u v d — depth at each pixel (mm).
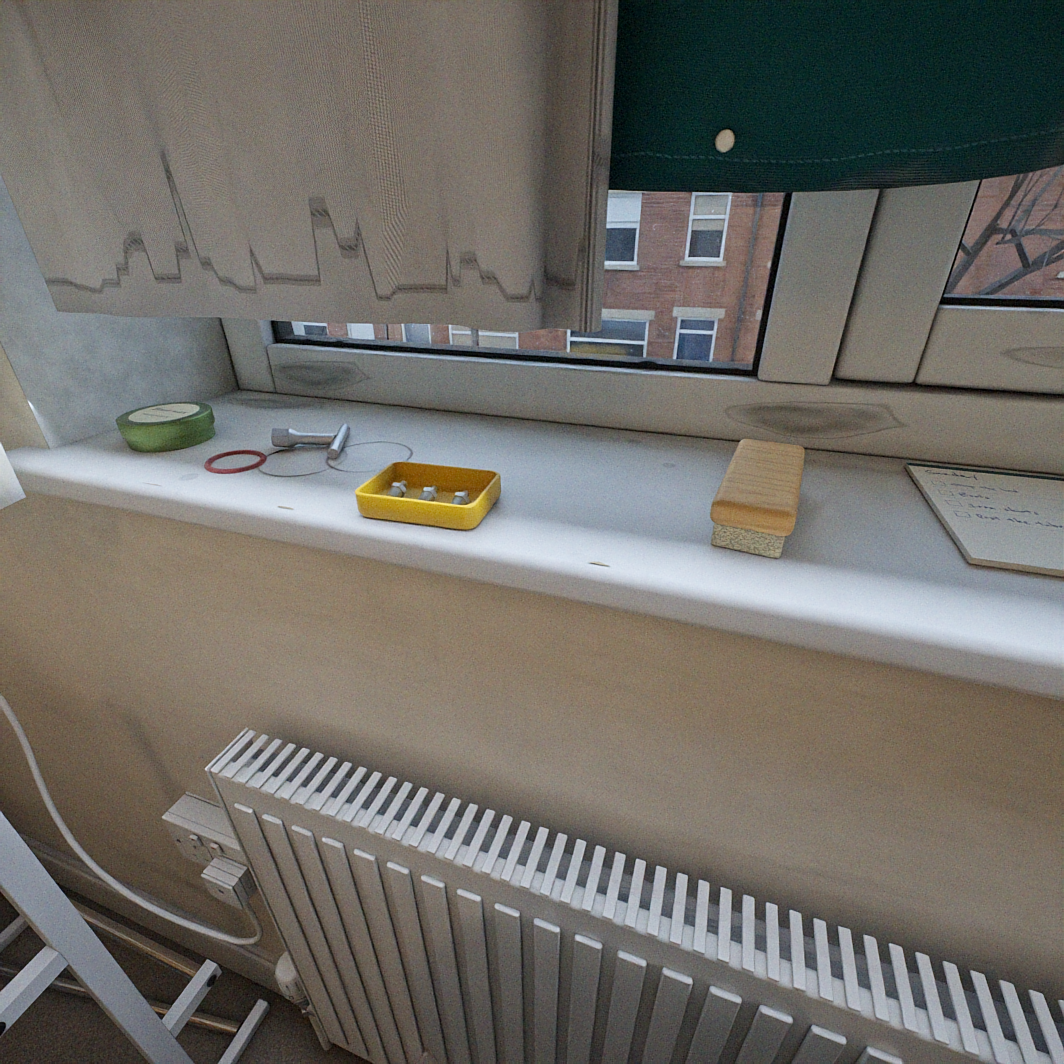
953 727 313
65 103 337
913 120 260
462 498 359
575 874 420
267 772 500
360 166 310
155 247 374
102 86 331
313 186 319
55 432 479
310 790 483
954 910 376
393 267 334
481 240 296
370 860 470
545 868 447
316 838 496
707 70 284
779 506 302
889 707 320
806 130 278
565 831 484
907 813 351
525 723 435
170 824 694
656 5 279
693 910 419
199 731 631
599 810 454
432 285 336
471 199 289
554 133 284
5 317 434
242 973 988
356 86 292
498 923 446
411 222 321
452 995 549
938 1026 339
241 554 455
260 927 733
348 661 475
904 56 252
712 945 381
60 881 1123
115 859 974
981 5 235
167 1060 751
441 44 267
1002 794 322
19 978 565
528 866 425
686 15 277
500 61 256
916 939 401
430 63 280
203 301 388
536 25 257
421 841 447
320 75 291
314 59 288
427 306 343
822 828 381
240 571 467
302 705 532
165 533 477
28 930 1060
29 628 655
